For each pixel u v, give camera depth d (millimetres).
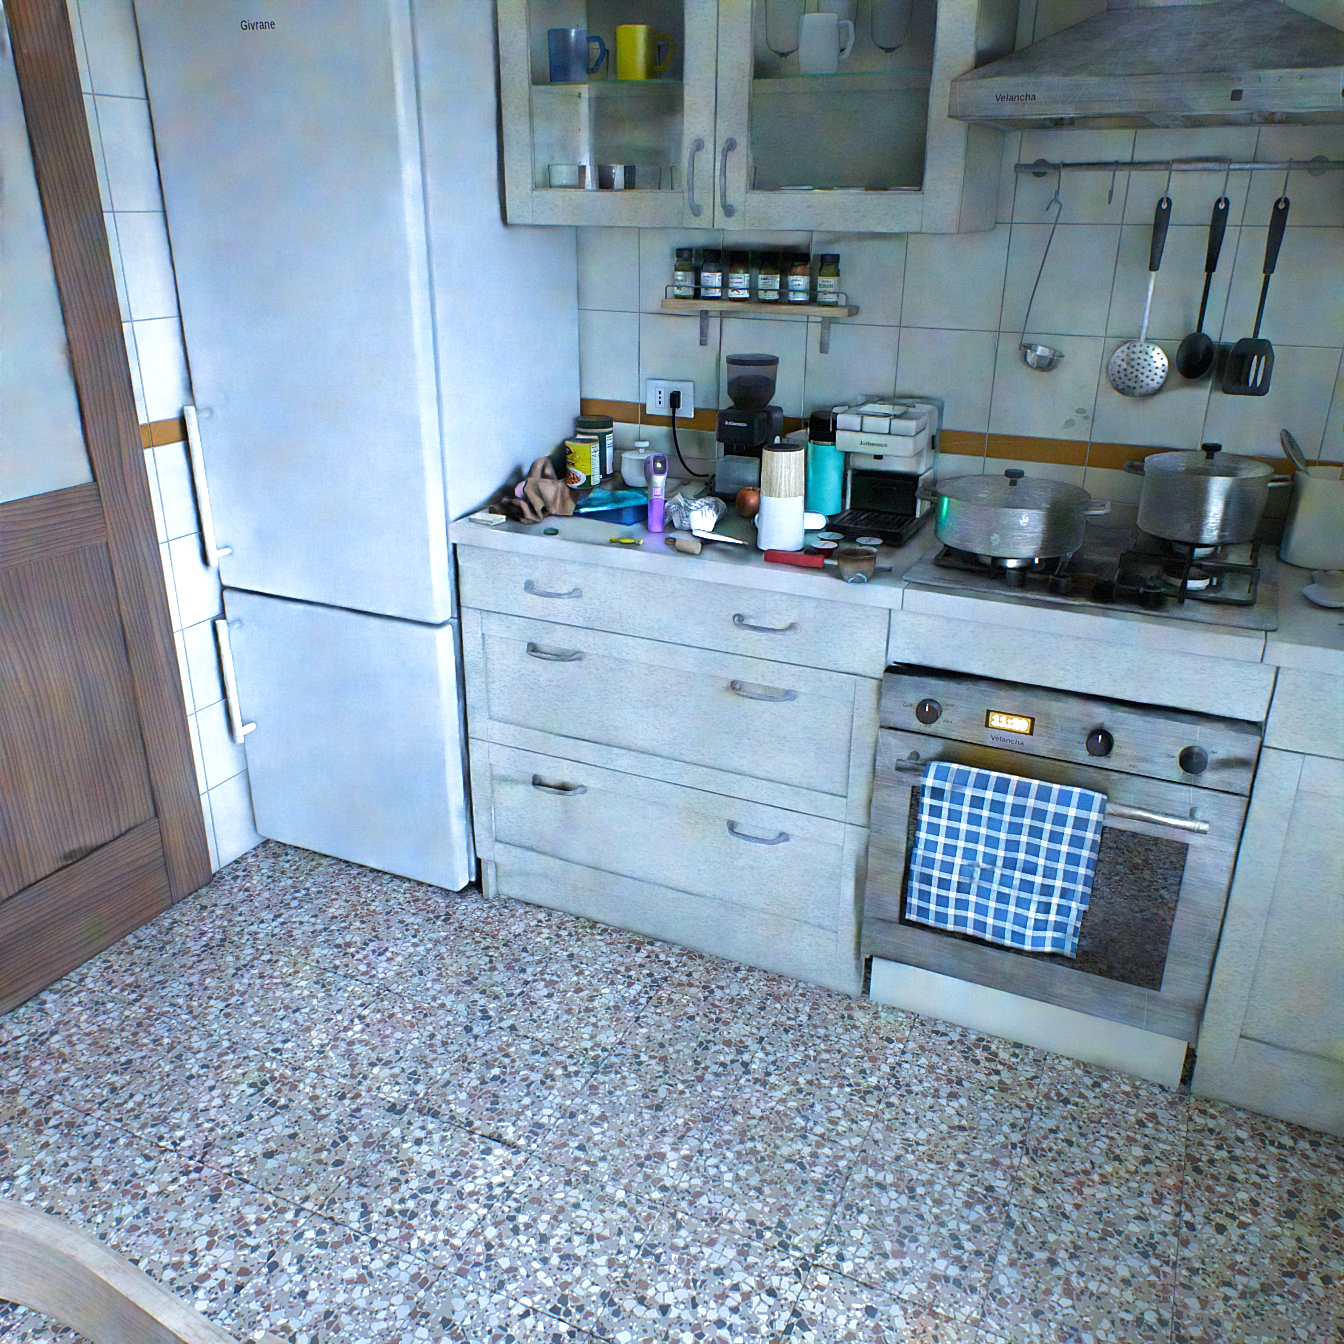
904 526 2231
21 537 2163
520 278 2469
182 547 2550
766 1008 2357
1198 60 1682
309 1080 2158
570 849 2533
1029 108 1757
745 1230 1856
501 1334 1686
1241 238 2114
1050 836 1935
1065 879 1950
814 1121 2073
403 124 2066
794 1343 1678
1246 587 1980
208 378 2448
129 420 2331
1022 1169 1979
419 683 2488
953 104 1798
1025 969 2122
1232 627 1814
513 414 2530
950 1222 1876
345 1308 1724
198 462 2464
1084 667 1916
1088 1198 1924
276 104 2155
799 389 2552
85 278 2194
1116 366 2216
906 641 2032
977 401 2401
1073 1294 1758
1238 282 2138
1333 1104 2043
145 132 2302
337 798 2716
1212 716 1898
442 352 2269
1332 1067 1970
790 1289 1759
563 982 2428
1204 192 2114
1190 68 1668
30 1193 1918
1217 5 1812
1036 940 2006
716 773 2294
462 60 2180
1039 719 1951
